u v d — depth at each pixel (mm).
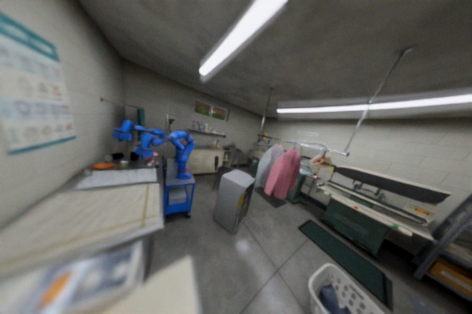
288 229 2087
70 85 1058
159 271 1214
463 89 1342
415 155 2147
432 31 831
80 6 1292
